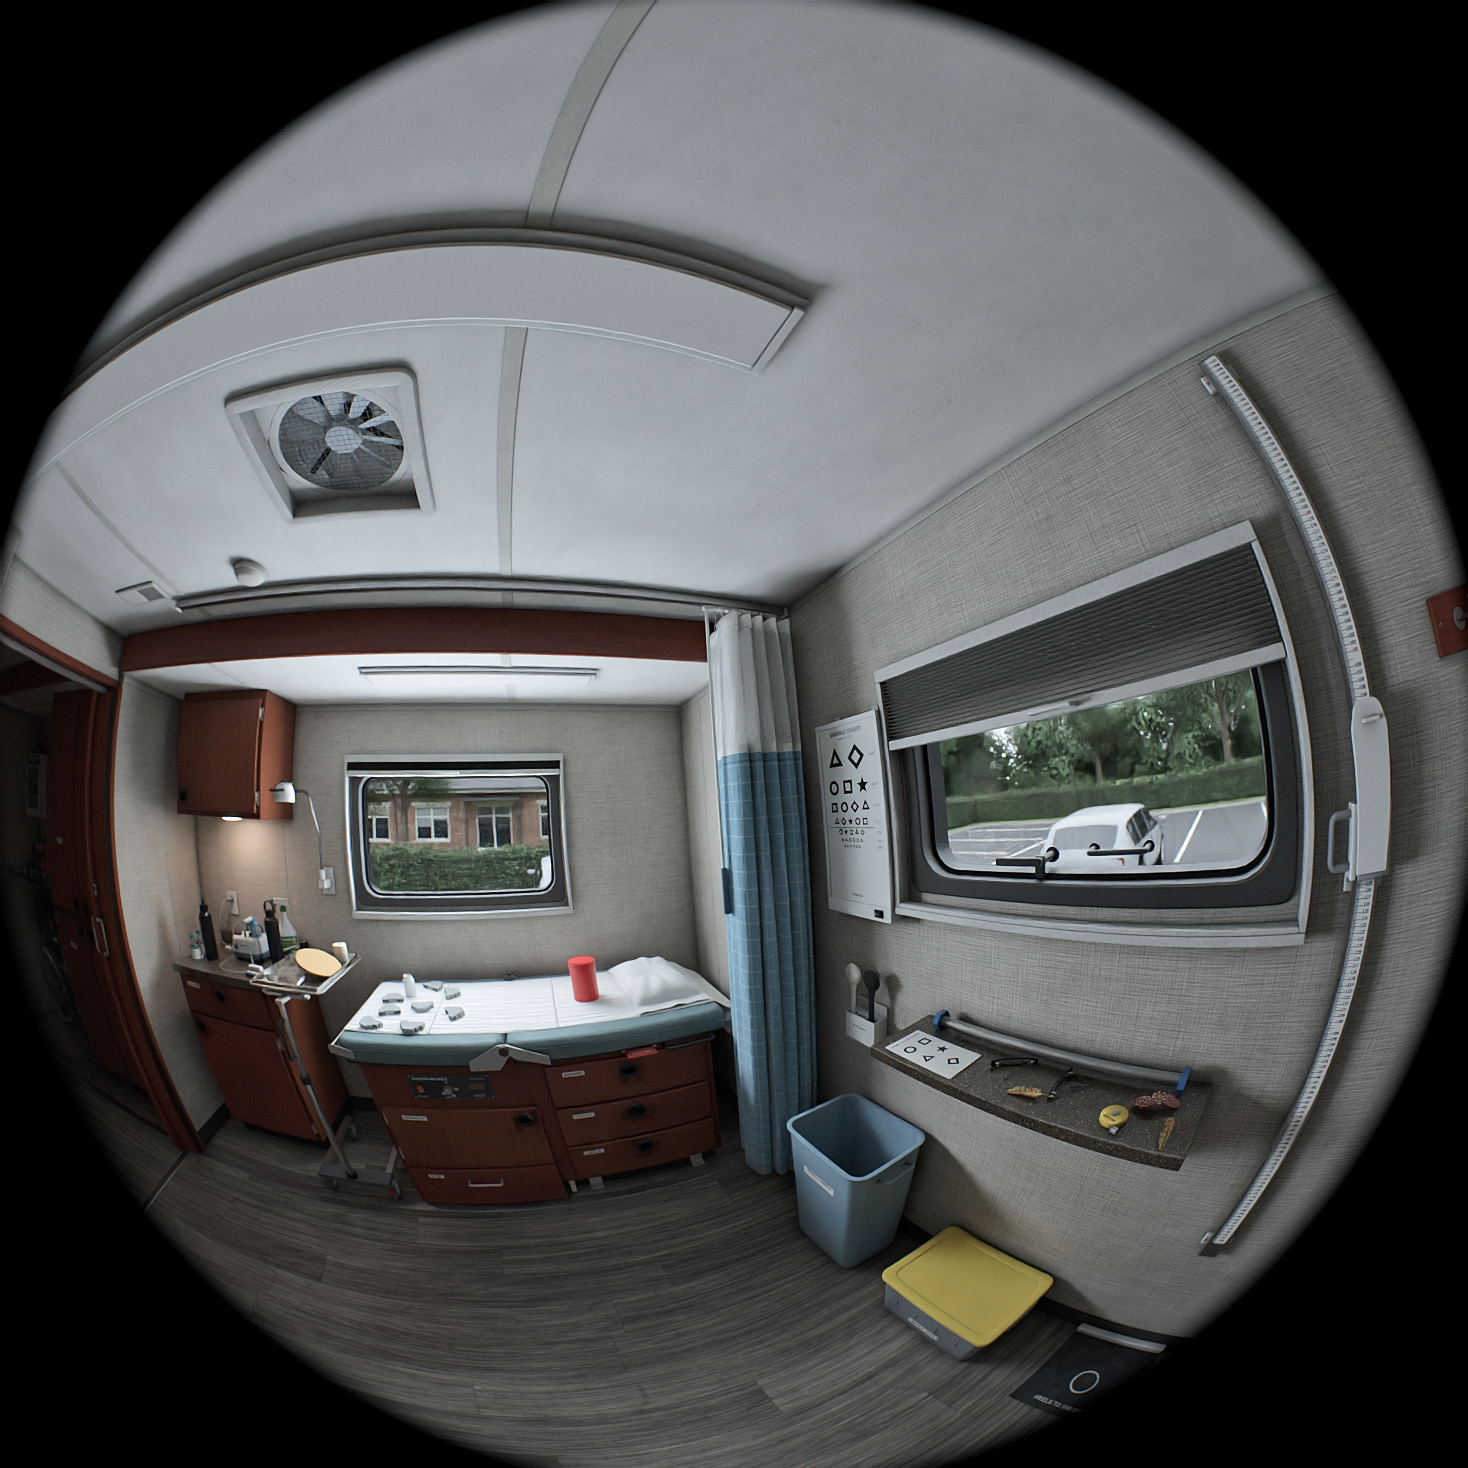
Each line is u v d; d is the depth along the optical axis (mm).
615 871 1948
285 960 945
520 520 854
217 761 929
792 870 1236
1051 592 649
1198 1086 256
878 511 938
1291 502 175
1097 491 519
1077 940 551
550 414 575
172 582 469
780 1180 1113
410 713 1641
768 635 1412
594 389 541
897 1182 712
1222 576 329
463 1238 604
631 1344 327
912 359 491
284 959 941
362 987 1308
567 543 981
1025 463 645
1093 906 559
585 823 1927
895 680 1020
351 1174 598
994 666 762
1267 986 219
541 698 1838
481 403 508
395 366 366
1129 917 495
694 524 973
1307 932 177
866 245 296
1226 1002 282
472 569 1007
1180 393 296
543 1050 1073
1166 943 397
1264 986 224
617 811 2000
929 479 803
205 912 784
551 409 564
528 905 1748
